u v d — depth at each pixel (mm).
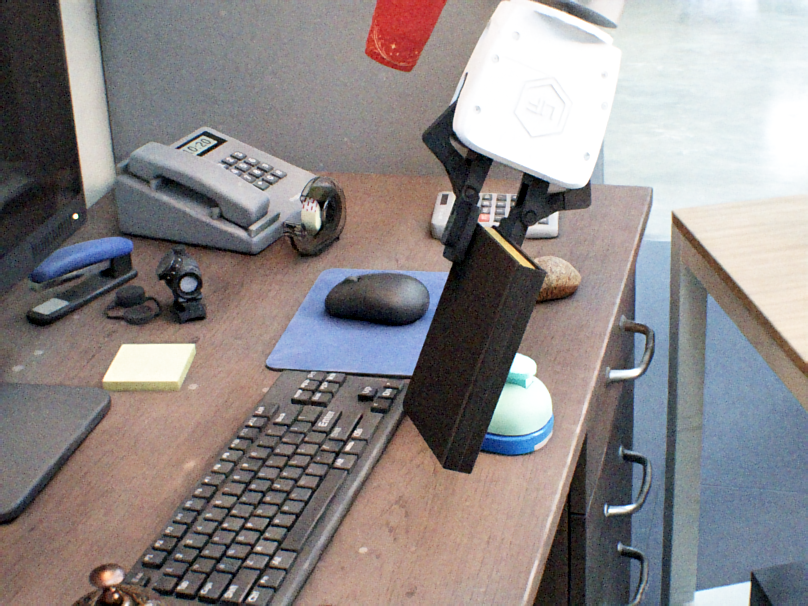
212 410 1345
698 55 4926
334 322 1487
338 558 1122
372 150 1909
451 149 982
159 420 1333
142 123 1983
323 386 1333
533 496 1184
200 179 1670
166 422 1329
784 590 1836
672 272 1824
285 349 1439
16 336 1510
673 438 1896
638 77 4725
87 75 1926
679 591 1987
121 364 1416
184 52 1924
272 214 1686
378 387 1339
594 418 1520
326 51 1870
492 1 1785
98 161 1975
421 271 1587
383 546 1133
